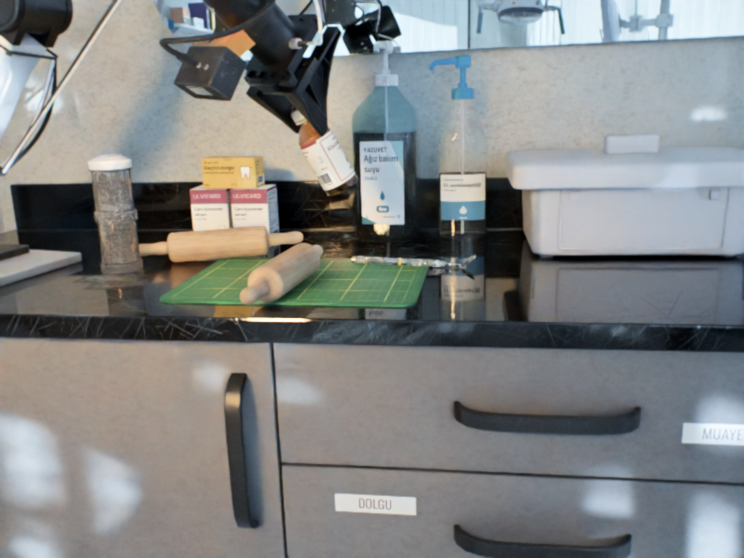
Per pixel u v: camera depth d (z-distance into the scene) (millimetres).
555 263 956
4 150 1311
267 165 1248
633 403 747
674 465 758
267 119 1228
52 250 1140
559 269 924
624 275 885
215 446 831
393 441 797
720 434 742
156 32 1217
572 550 764
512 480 789
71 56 1248
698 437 746
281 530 848
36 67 1262
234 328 767
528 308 765
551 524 796
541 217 966
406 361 771
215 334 772
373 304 789
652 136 997
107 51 1237
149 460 849
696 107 1127
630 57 1122
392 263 956
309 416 804
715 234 944
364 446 804
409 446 796
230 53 737
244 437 823
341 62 1186
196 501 854
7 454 876
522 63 1147
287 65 792
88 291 888
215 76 730
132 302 834
